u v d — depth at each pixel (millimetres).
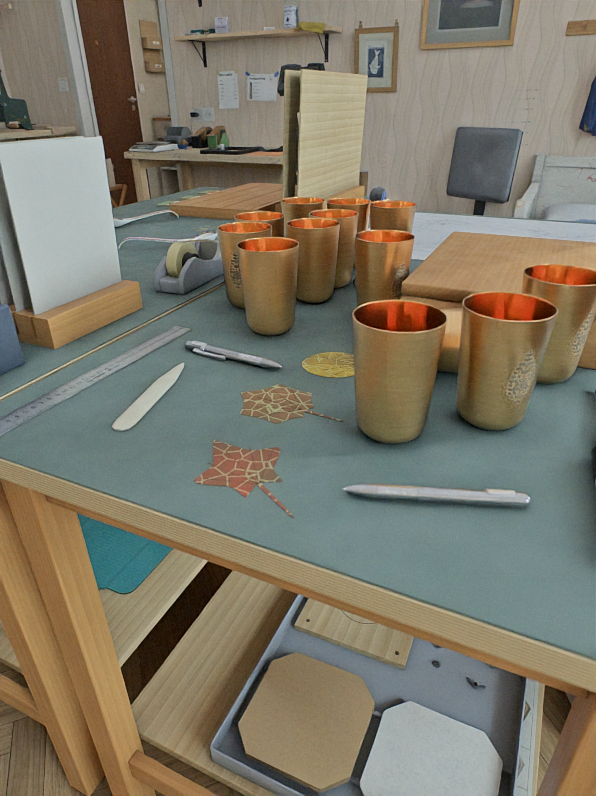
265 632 965
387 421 461
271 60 3311
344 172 1540
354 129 1529
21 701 879
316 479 443
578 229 1247
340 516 403
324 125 1344
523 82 2826
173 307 817
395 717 813
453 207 3246
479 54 2852
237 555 393
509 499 404
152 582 1069
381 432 470
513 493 404
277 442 491
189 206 1438
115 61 5084
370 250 684
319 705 824
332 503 416
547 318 437
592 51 2653
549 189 2950
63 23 3778
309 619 969
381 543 378
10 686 901
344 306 810
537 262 735
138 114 5477
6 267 660
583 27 2603
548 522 395
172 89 3655
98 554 1132
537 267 577
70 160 668
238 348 678
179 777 776
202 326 745
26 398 570
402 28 2946
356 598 359
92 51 4831
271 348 677
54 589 611
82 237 715
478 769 748
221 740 795
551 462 459
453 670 892
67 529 591
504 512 405
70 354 668
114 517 440
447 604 332
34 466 463
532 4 2669
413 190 3299
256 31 3102
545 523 394
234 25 3311
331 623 961
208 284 915
